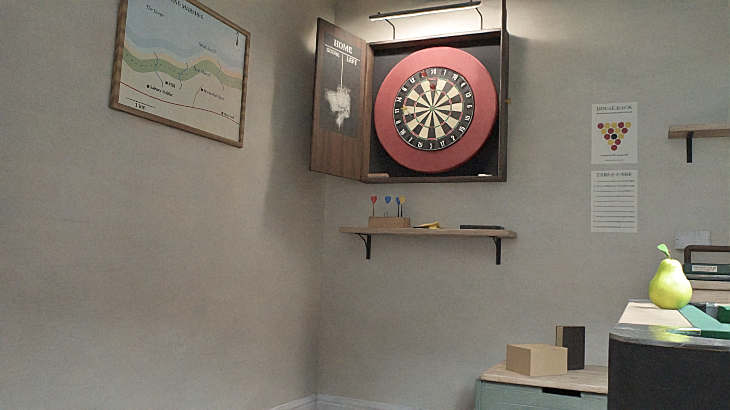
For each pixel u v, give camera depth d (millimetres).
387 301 3346
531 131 3121
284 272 3170
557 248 3010
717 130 2639
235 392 2787
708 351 547
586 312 2923
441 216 3271
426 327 3241
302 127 3333
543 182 3071
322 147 3114
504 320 3079
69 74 1971
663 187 2840
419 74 3347
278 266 3118
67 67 1963
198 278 2558
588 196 2975
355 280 3437
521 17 3203
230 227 2757
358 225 3464
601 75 3007
